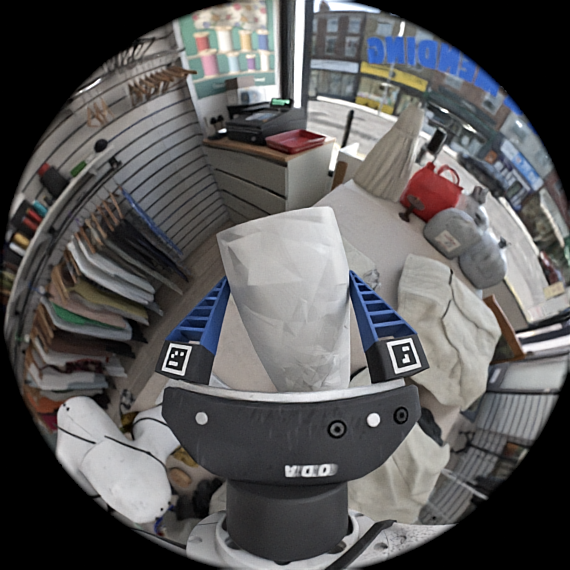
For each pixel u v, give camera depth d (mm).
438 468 135
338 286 96
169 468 254
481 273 486
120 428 227
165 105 411
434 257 592
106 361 704
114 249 562
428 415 321
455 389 271
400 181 638
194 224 1359
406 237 626
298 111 551
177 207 1081
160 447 134
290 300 87
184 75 219
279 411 52
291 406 54
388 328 85
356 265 561
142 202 782
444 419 324
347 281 106
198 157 913
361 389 63
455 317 329
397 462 172
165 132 564
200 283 1420
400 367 63
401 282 459
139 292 832
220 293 109
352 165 846
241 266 85
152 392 376
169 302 1343
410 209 643
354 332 476
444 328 320
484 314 326
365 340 89
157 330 1235
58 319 279
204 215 1392
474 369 254
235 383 416
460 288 353
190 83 352
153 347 1171
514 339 385
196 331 86
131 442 99
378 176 659
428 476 134
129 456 72
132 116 312
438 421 327
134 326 1054
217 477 272
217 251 1549
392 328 85
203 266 1486
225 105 636
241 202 1152
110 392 901
